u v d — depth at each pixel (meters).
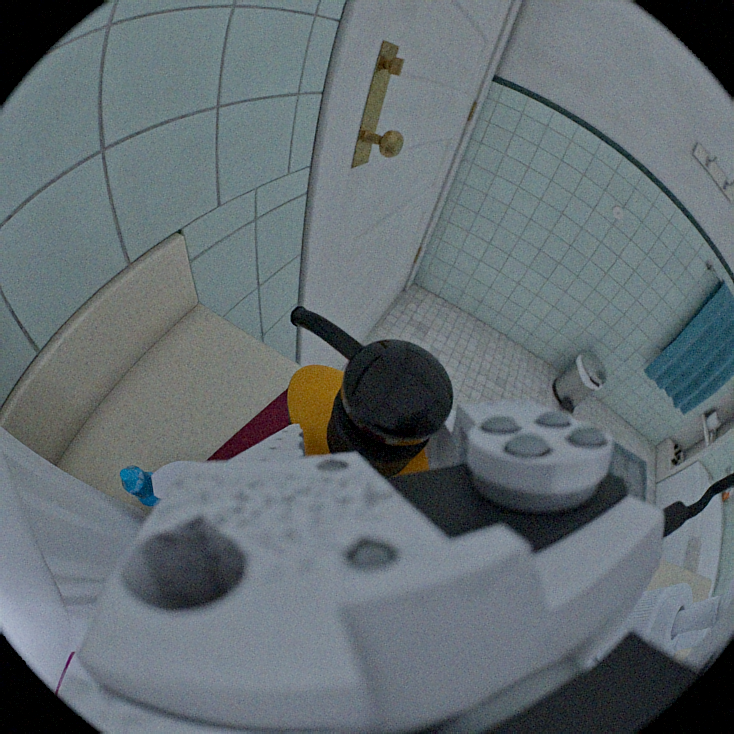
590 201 0.909
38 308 0.117
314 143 0.322
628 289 1.050
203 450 0.220
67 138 0.068
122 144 0.116
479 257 1.403
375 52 0.244
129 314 0.209
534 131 0.830
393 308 1.565
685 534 0.782
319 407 0.114
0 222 0.050
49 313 0.130
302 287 0.535
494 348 1.567
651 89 0.327
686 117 0.287
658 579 0.197
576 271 1.168
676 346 0.947
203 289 0.308
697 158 0.386
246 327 0.440
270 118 0.228
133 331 0.223
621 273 1.027
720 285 0.624
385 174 0.621
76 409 0.180
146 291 0.217
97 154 0.102
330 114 0.286
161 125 0.136
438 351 1.467
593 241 1.022
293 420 0.115
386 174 0.626
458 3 0.250
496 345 1.583
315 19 0.146
